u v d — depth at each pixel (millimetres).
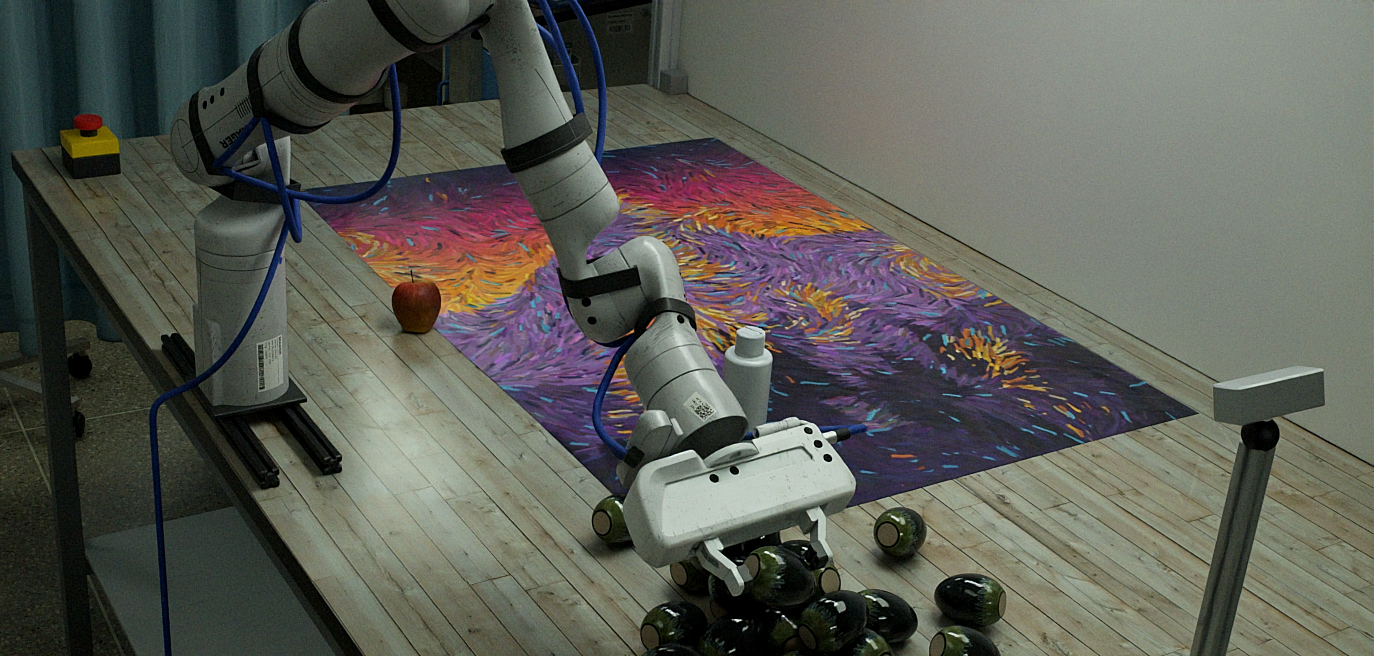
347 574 1574
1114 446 1919
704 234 2425
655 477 1355
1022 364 2100
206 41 3349
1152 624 1594
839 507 1426
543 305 2159
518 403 1909
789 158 2765
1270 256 1997
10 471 3459
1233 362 2071
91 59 3129
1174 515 1786
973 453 1878
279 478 1723
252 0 3227
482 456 1794
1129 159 2164
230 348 1720
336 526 1648
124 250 2225
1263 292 2015
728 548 1507
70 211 2335
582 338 2078
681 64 3059
